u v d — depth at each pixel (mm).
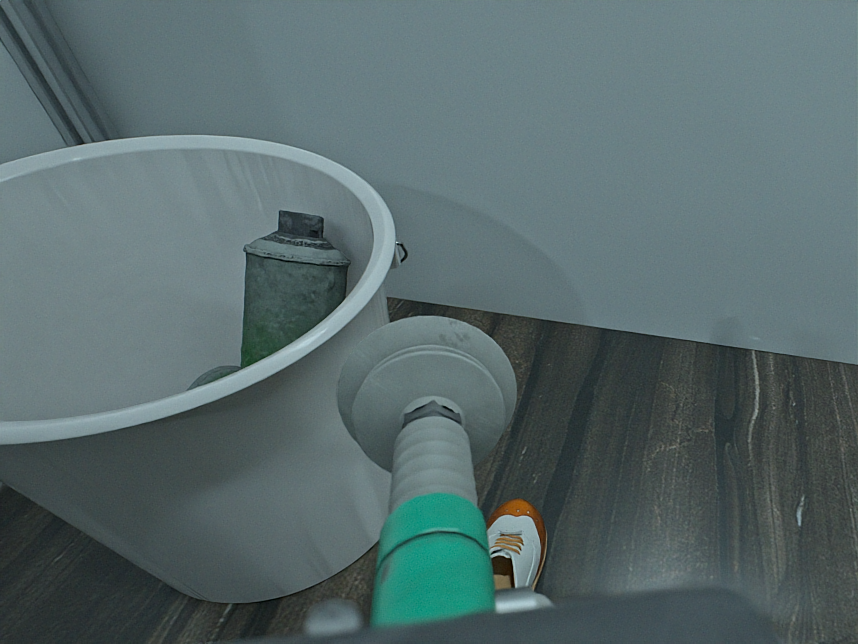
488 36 498
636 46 496
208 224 464
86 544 478
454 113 548
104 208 421
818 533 578
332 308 445
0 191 374
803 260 642
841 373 737
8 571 456
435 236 650
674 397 672
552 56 506
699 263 653
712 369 711
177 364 510
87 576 462
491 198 611
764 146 552
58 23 512
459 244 655
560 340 709
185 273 478
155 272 464
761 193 587
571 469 589
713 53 496
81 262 425
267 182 449
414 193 612
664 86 518
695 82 514
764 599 524
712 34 486
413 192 611
